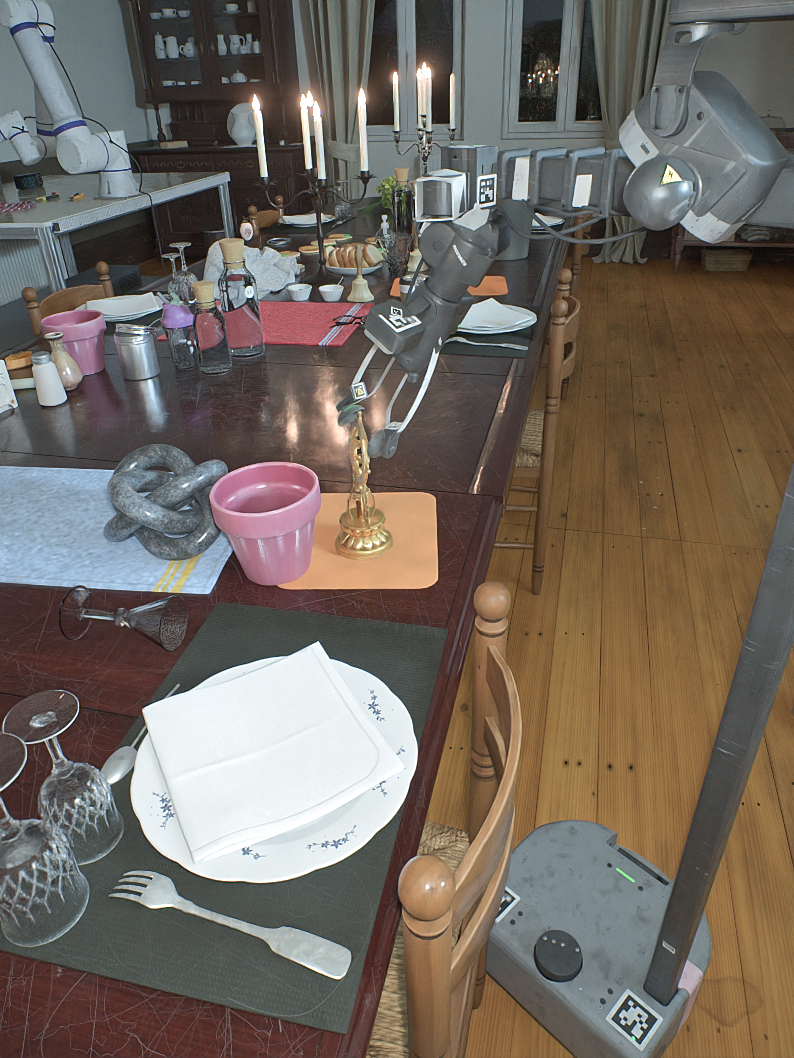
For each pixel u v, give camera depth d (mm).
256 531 891
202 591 957
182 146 6161
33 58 3216
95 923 579
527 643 1996
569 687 1847
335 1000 524
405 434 1368
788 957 1264
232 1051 500
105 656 858
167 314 1652
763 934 1300
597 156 703
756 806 1529
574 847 1286
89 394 1606
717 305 4795
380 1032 784
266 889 600
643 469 2845
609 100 5438
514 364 1681
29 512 1153
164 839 617
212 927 573
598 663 1919
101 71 5815
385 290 2315
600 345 4158
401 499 1154
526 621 2077
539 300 2153
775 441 3022
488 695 828
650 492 2688
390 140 6211
